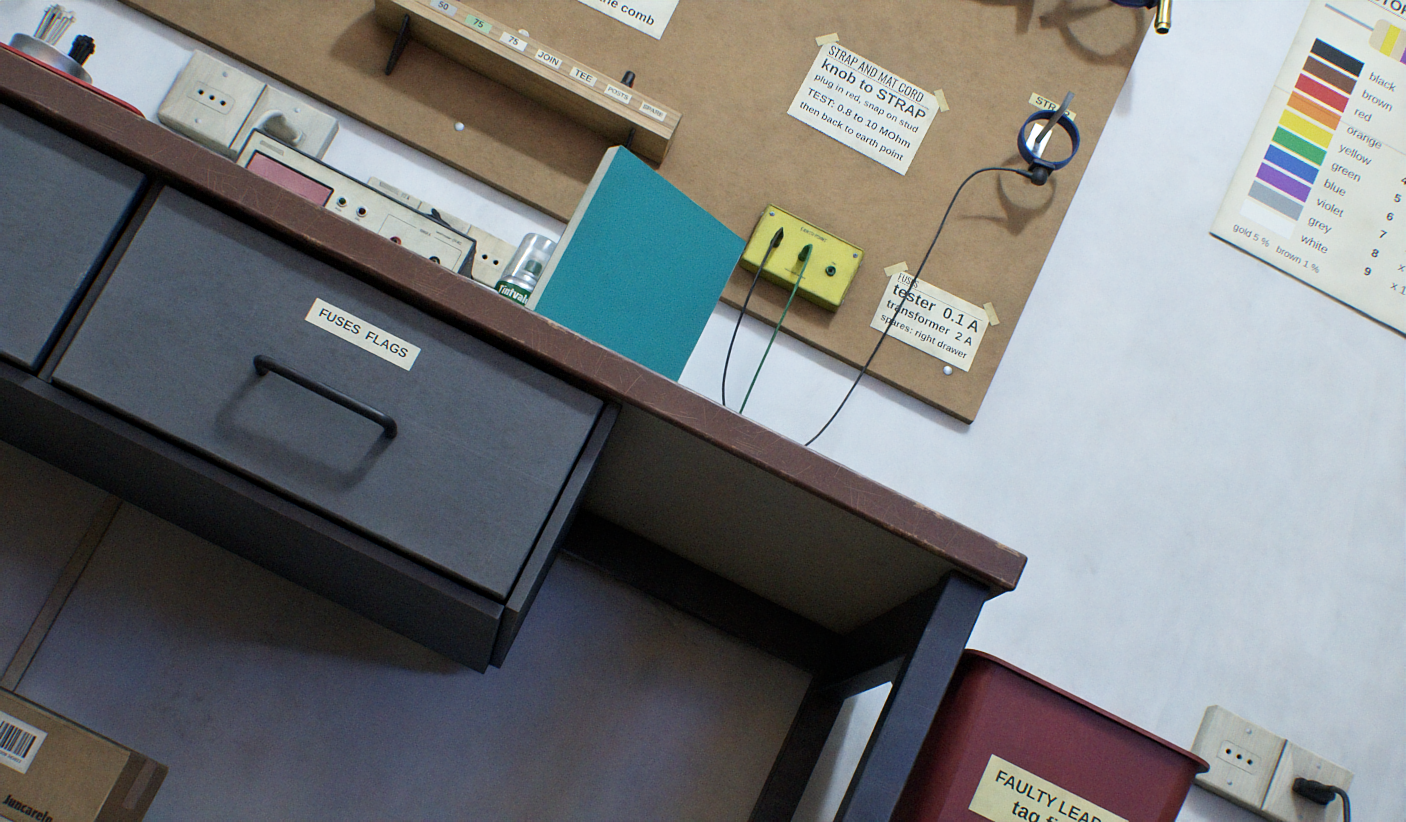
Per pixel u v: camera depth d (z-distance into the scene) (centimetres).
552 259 164.0
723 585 193.7
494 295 146.8
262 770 188.4
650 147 203.7
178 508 171.7
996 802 156.6
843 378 206.6
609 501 184.8
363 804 189.1
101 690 187.7
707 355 204.8
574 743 193.6
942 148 212.4
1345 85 223.8
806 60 212.2
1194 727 203.9
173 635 189.9
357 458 144.0
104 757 154.4
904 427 206.4
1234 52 222.7
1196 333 214.1
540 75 199.2
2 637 187.4
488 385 146.8
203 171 145.4
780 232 200.4
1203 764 159.2
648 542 193.5
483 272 199.5
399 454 144.5
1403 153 222.9
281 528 152.0
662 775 194.2
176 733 187.9
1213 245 216.8
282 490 142.7
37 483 191.2
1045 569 205.3
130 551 191.1
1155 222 216.3
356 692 191.4
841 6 214.3
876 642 172.1
